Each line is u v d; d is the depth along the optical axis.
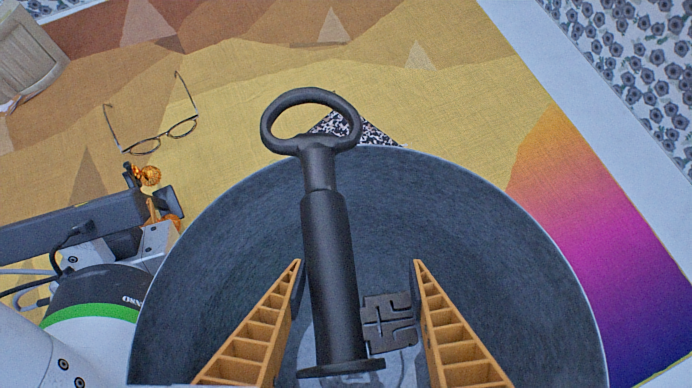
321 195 0.196
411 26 0.828
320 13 0.848
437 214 0.376
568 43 0.804
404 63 0.792
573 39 0.800
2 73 0.721
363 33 0.824
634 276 0.623
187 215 0.680
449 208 0.356
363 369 0.160
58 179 0.712
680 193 0.675
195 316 0.341
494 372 0.129
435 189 0.342
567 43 0.804
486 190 0.303
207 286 0.348
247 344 0.144
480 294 0.410
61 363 0.246
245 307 0.429
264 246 0.400
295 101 0.229
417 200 0.371
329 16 0.844
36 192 0.703
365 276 0.496
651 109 0.700
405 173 0.337
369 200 0.391
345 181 0.358
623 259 0.633
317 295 0.180
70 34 0.845
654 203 0.670
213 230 0.315
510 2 0.850
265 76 0.788
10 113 0.760
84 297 0.333
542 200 0.675
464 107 0.750
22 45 0.716
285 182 0.333
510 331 0.373
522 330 0.352
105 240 0.408
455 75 0.778
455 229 0.378
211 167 0.714
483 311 0.414
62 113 0.766
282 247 0.426
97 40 0.836
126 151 0.685
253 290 0.432
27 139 0.746
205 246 0.318
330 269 0.182
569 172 0.694
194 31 0.838
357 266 0.491
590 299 0.611
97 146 0.736
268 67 0.796
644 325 0.594
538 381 0.325
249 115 0.754
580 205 0.670
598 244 0.644
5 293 0.329
